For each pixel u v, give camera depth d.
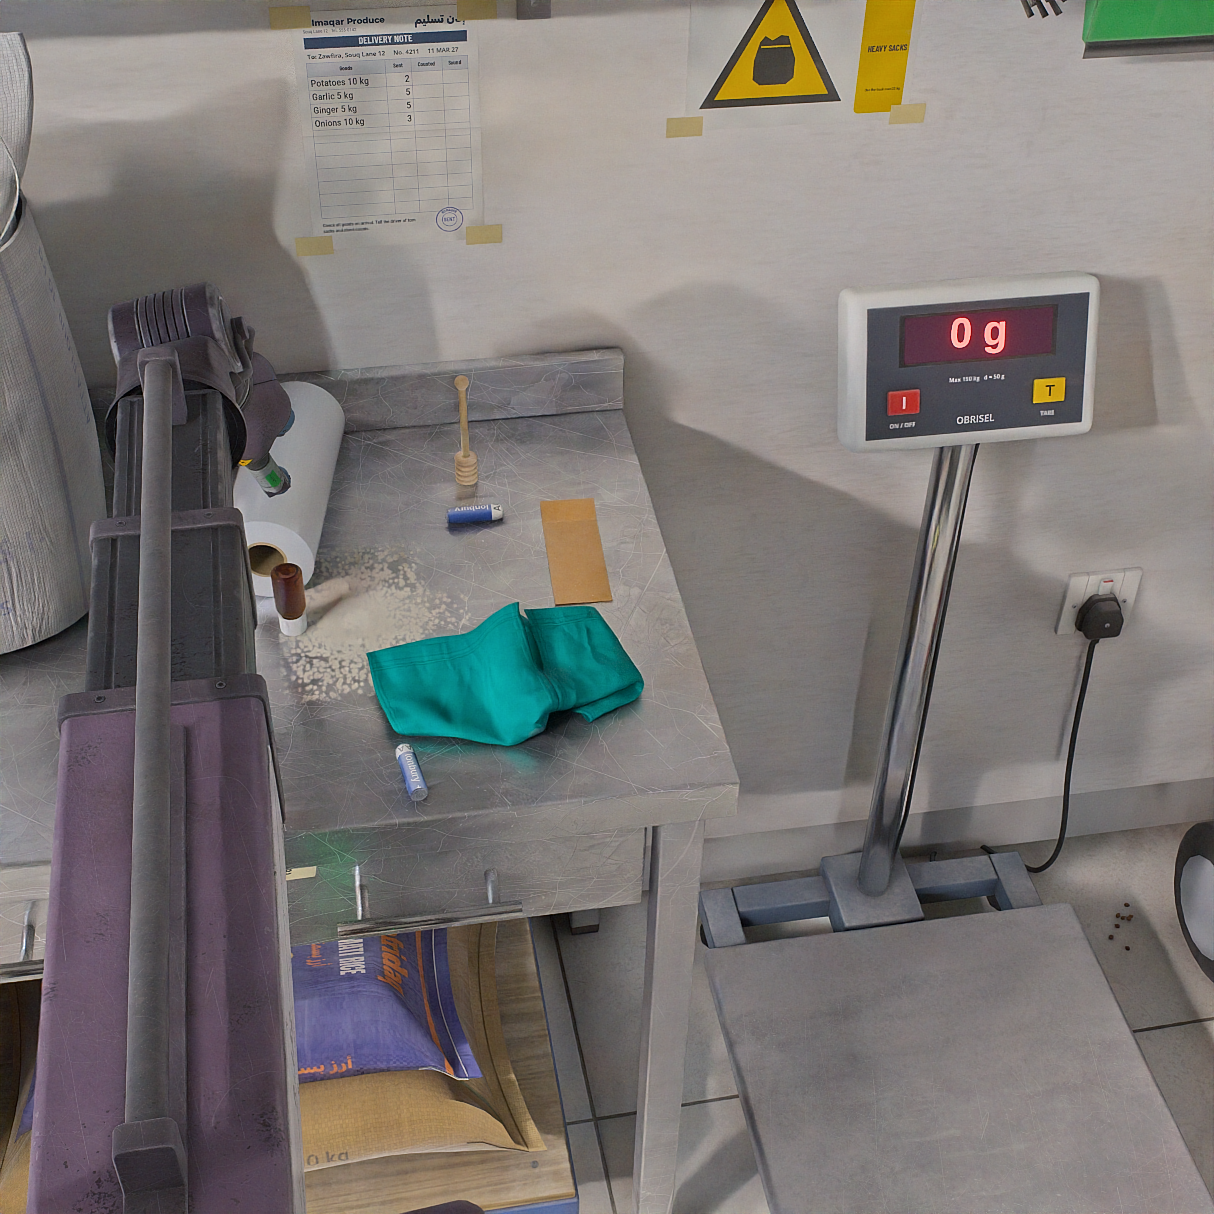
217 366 1.043
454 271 1.513
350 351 1.549
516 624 1.331
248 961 0.679
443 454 1.557
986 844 2.195
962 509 1.662
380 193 1.451
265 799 0.748
